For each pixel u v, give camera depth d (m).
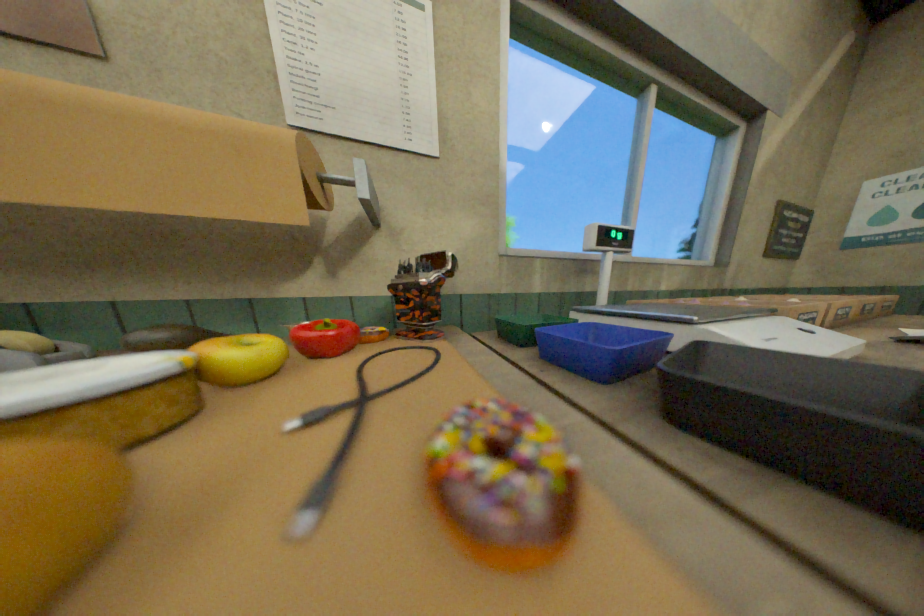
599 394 0.208
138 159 0.197
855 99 1.001
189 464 0.098
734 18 0.645
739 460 0.126
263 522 0.072
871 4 0.882
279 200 0.238
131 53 0.276
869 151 0.981
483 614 0.051
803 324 0.331
